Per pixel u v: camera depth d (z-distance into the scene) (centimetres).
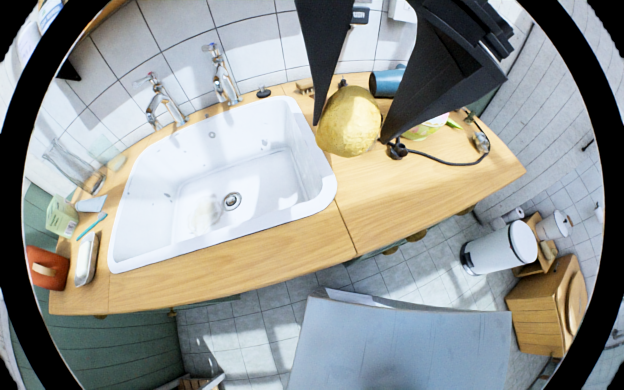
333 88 37.9
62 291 15.0
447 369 12.3
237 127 38.7
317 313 17.2
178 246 20.0
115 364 31.9
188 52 25.3
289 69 38.3
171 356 65.7
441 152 25.8
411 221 20.2
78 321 25.4
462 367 11.9
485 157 25.1
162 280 18.1
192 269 18.8
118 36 13.1
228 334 81.6
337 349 15.2
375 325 16.1
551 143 36.7
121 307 15.7
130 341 46.5
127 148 36.6
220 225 38.1
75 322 23.8
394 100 9.8
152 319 66.7
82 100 17.3
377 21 29.7
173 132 35.3
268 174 44.4
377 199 22.0
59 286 13.8
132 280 17.9
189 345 76.8
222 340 79.7
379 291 89.6
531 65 29.4
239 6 20.9
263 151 47.6
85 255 17.3
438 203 21.1
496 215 83.3
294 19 26.8
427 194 21.9
